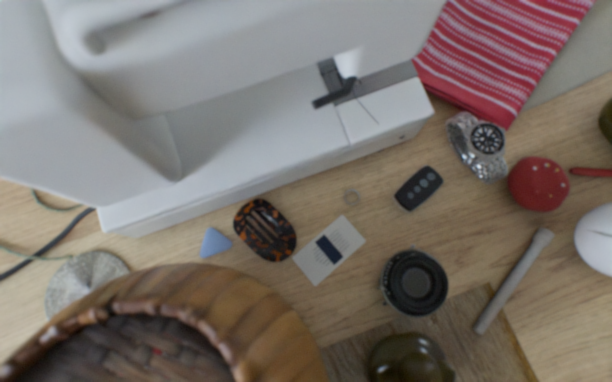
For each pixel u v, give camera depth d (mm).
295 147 419
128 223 402
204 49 239
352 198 492
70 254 477
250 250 477
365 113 428
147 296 270
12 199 493
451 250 477
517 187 469
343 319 458
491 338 452
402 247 477
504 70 513
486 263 473
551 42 516
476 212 487
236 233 475
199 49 237
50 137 242
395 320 457
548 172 467
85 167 295
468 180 497
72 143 257
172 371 260
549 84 527
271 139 421
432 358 383
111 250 478
